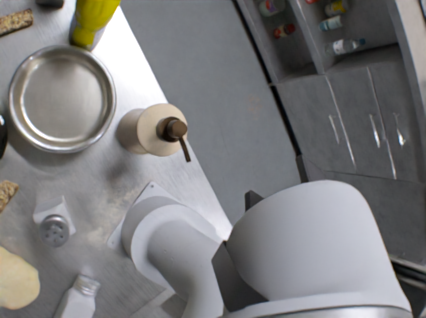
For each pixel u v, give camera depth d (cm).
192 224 43.8
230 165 163.2
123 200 46.2
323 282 8.1
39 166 39.6
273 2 146.6
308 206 10.4
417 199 122.9
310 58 170.0
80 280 40.4
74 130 39.3
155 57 137.8
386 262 8.7
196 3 145.8
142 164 47.3
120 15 43.5
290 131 183.4
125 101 45.2
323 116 147.4
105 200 44.7
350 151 144.9
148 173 47.9
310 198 10.7
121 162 45.6
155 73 138.5
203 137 153.7
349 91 125.8
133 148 42.1
